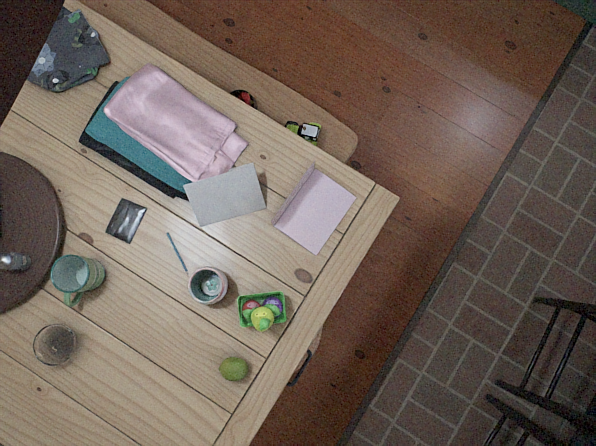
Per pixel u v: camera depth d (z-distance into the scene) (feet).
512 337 6.291
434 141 6.611
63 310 3.880
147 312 3.878
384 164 6.573
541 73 6.727
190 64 5.184
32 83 4.112
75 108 4.085
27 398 3.798
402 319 6.321
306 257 3.930
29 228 3.836
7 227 3.837
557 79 6.706
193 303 3.886
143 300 3.889
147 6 5.265
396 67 6.740
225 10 6.846
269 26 6.816
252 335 3.855
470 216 6.485
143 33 5.227
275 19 6.829
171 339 3.852
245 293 3.895
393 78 6.721
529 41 6.784
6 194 3.869
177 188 3.944
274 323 3.866
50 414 3.783
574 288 6.367
